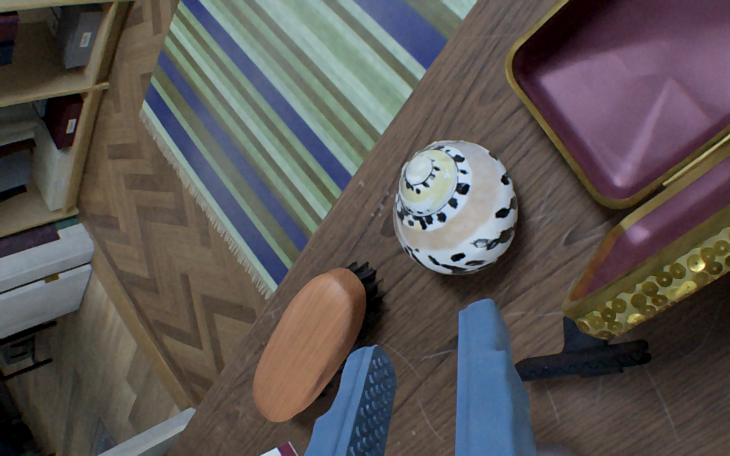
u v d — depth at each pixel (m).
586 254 0.330
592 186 0.289
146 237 2.490
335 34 1.527
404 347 0.441
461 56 0.346
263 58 1.724
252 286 2.067
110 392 3.390
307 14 1.568
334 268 0.428
